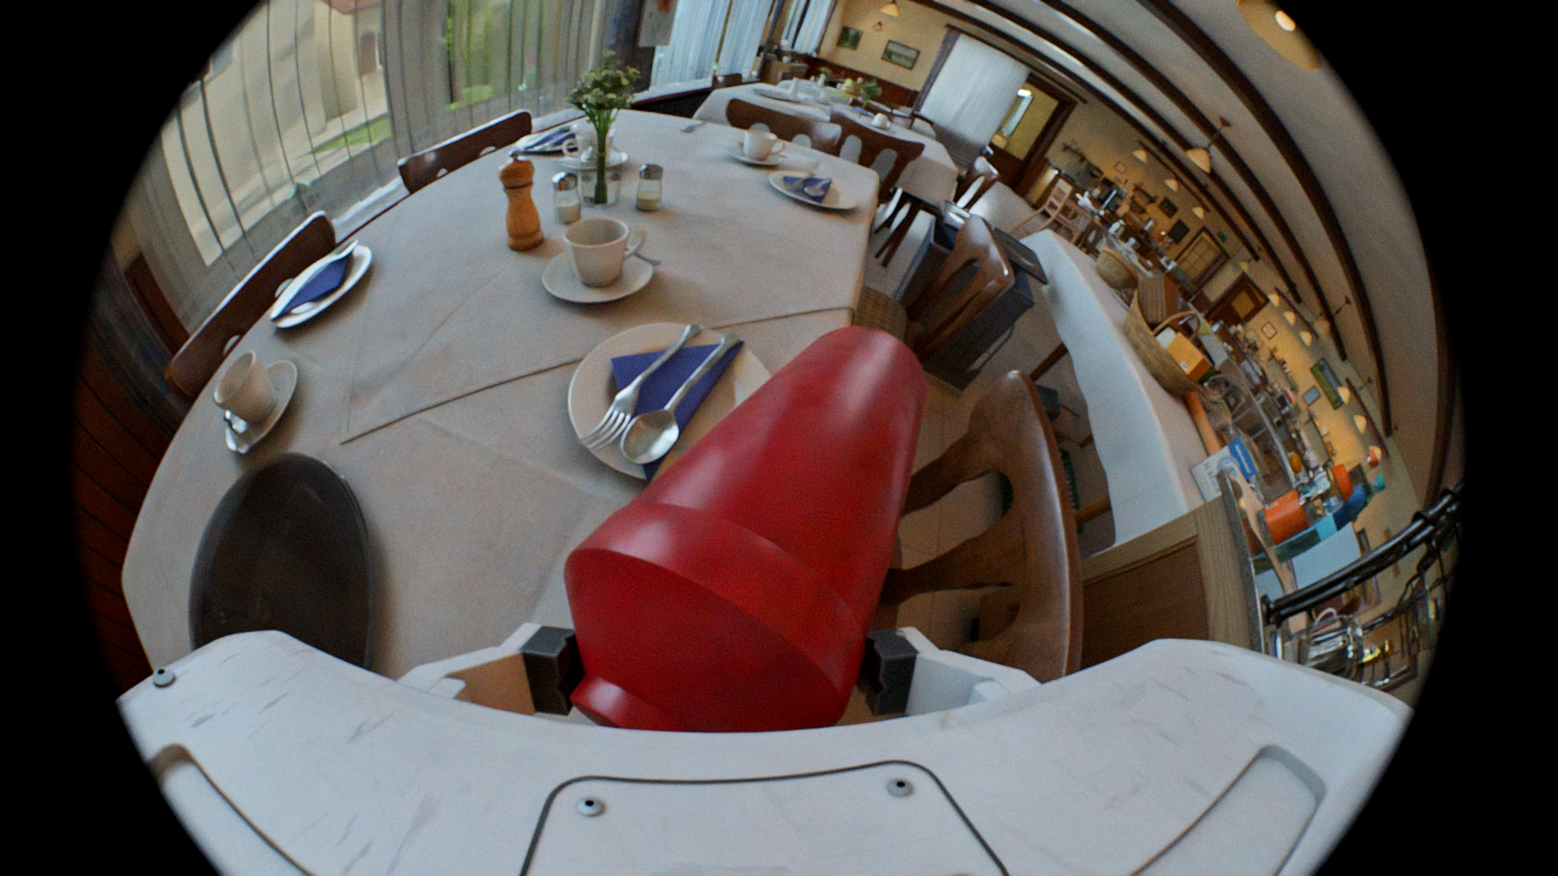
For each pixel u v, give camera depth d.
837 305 0.539
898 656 0.080
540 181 0.586
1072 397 2.021
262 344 0.275
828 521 0.089
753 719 0.068
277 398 0.251
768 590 0.069
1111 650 0.574
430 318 0.371
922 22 3.437
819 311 0.524
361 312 0.347
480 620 0.246
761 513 0.083
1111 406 0.875
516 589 0.267
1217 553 0.412
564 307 0.424
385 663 0.200
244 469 0.206
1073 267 1.179
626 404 0.342
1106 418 0.884
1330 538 0.295
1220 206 3.171
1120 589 0.620
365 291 0.367
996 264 0.767
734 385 0.403
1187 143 2.164
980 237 0.837
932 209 1.828
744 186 0.710
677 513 0.080
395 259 0.409
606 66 0.357
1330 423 2.006
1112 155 4.070
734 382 0.404
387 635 0.212
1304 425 2.565
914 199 1.745
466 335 0.371
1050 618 0.328
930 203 1.828
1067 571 0.344
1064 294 1.199
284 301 0.298
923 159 1.489
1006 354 2.017
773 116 1.121
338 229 0.620
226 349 0.355
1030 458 0.444
